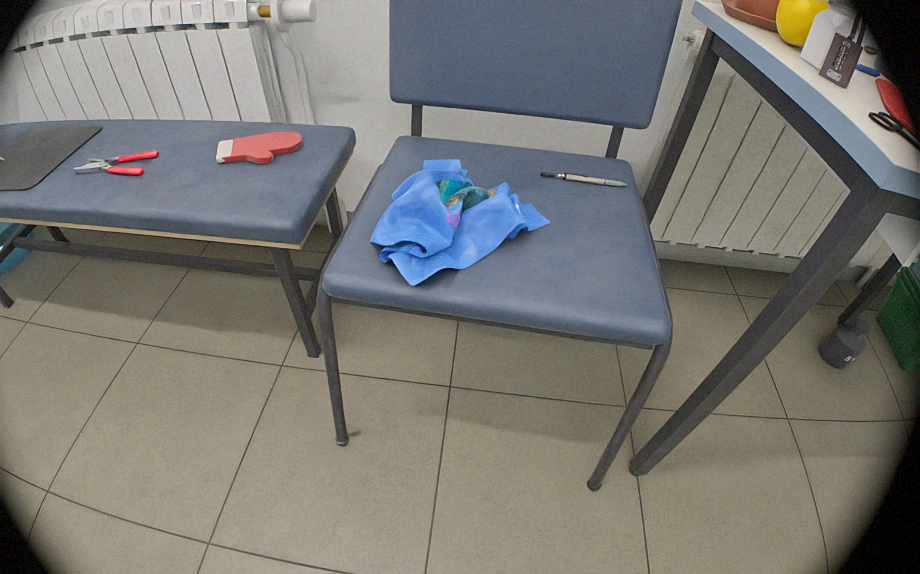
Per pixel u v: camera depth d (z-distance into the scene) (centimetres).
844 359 97.7
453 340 106.0
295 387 95.9
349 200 129.0
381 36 93.9
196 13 83.0
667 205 103.1
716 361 102.7
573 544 74.2
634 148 105.6
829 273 40.3
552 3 63.4
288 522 75.8
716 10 61.4
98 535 70.7
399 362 101.2
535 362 102.0
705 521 76.3
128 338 103.6
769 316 47.7
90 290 114.7
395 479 82.3
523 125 105.3
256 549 72.1
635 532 75.4
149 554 69.7
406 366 100.5
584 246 60.9
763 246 107.5
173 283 117.5
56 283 116.2
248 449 85.3
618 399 95.4
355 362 101.0
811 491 78.9
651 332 51.5
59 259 123.5
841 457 83.7
